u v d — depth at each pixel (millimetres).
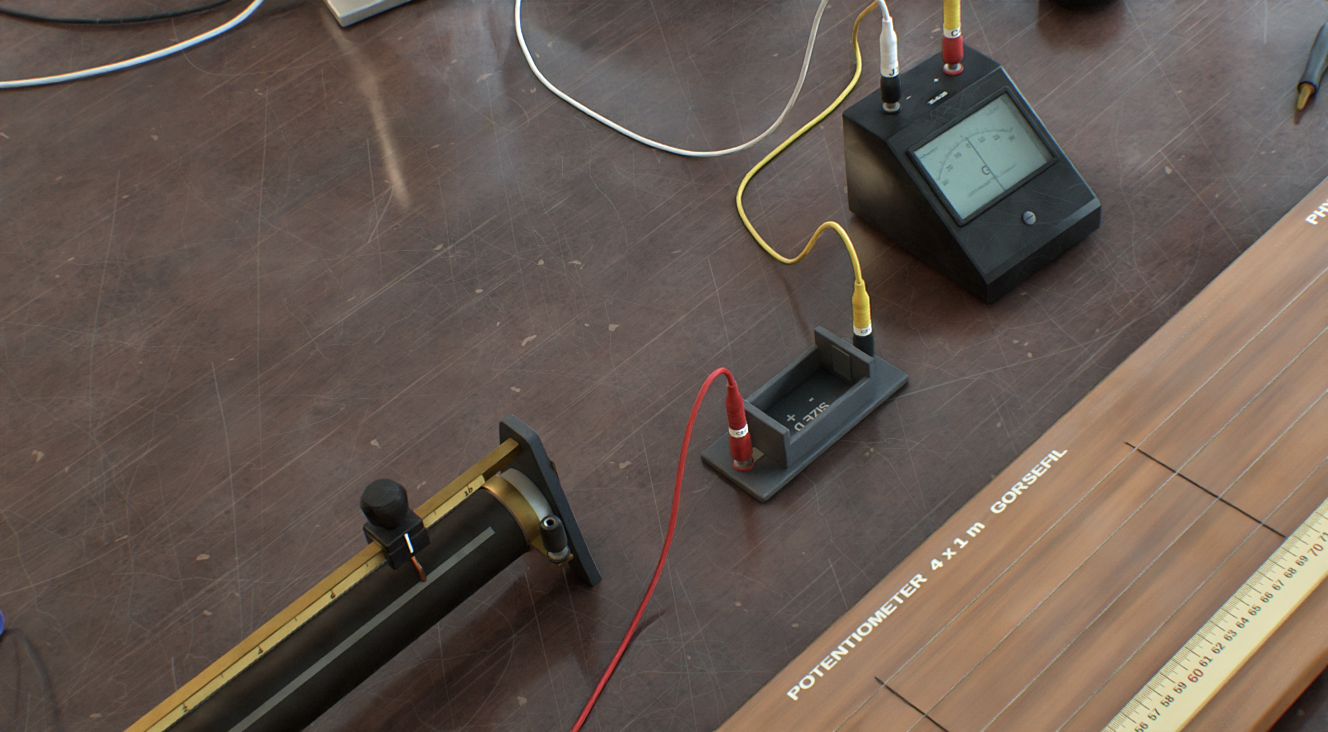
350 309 1183
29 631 1031
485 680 970
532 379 1120
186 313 1200
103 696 994
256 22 1424
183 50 1410
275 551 1050
